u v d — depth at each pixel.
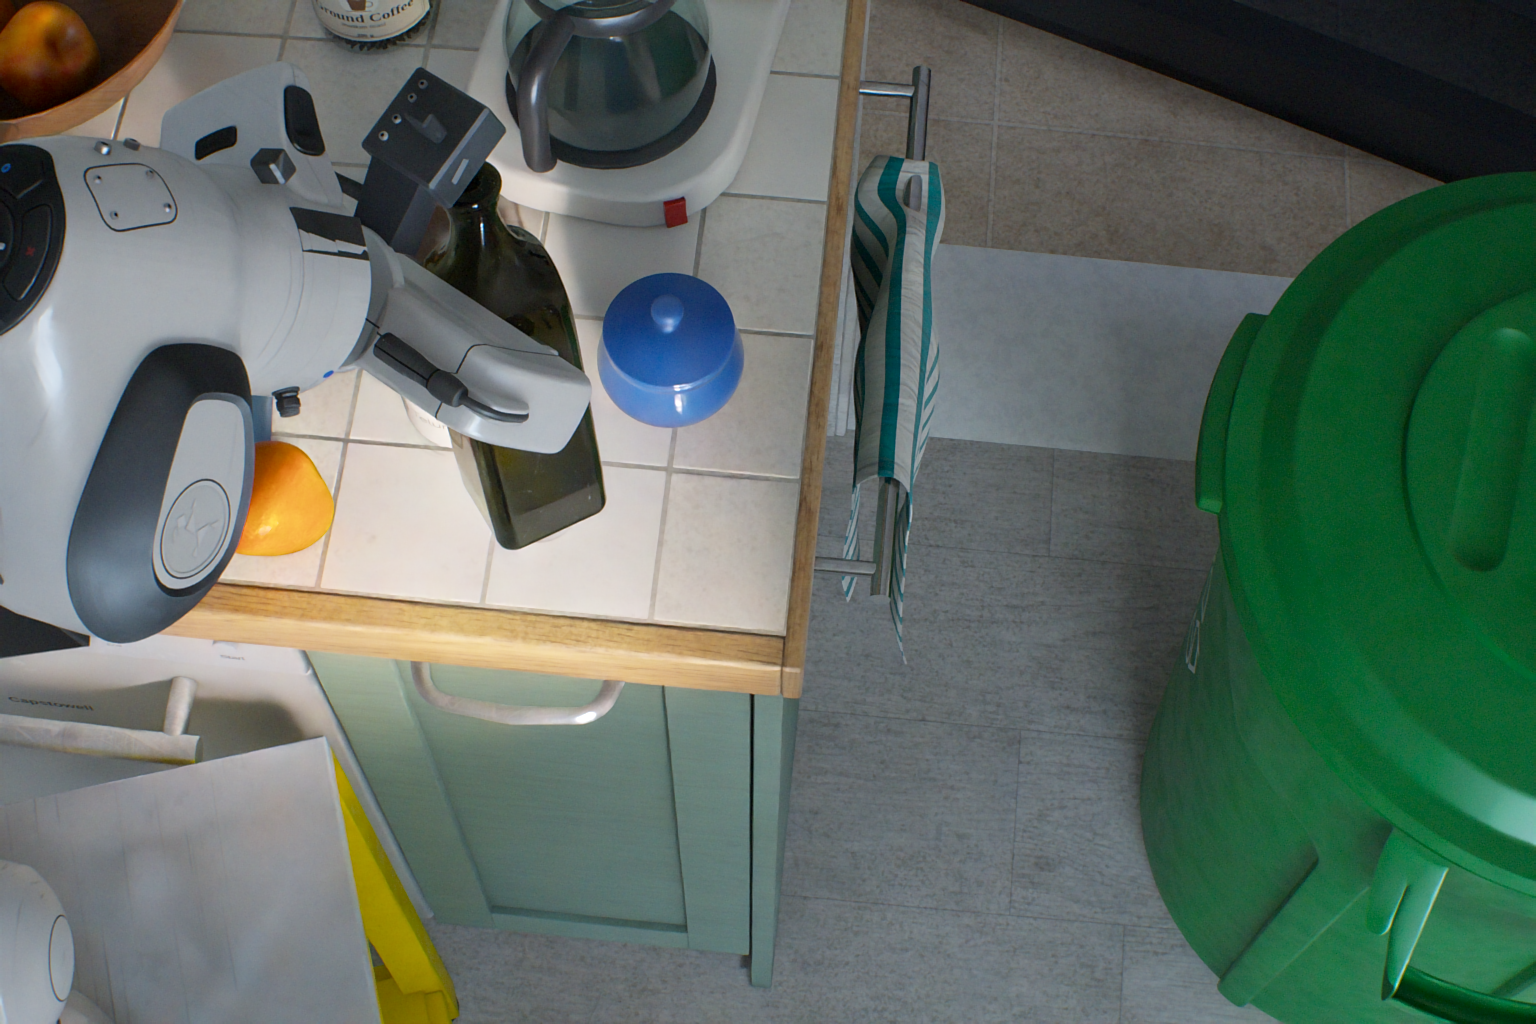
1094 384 2.400
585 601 1.314
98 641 1.448
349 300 0.860
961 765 2.219
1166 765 2.008
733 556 1.327
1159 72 2.572
